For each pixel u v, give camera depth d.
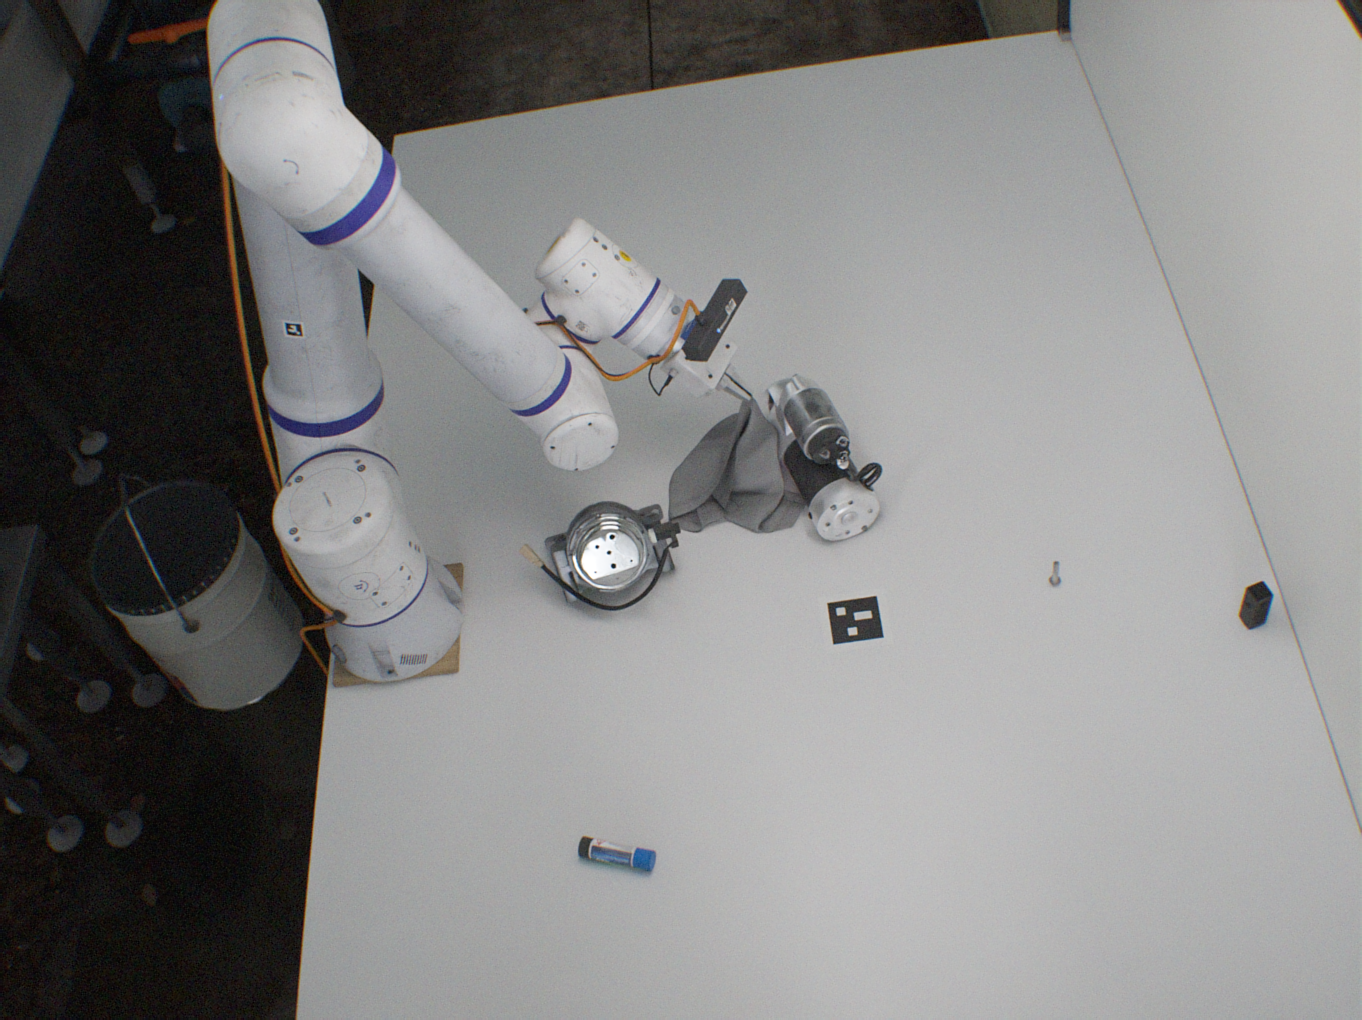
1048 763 1.767
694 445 2.163
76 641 3.257
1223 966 1.580
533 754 1.888
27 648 3.255
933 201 2.407
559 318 1.874
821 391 1.979
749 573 2.008
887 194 2.434
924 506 2.031
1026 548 1.962
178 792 2.966
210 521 2.873
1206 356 2.060
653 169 2.569
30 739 2.592
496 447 2.223
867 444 2.114
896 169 2.470
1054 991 1.596
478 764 1.891
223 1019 2.644
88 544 3.434
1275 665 1.796
